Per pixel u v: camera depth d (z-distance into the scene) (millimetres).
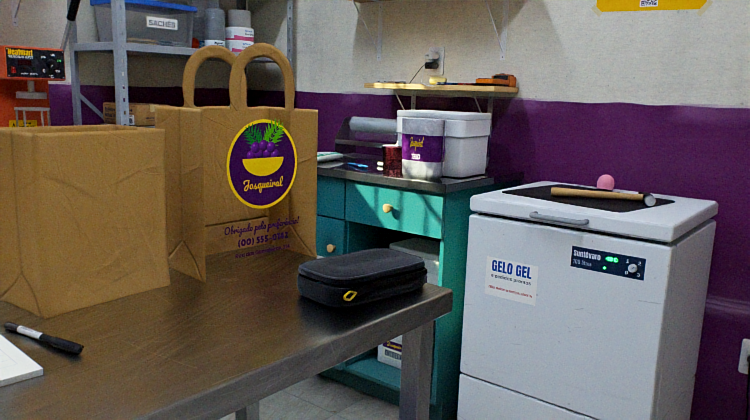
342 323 854
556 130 2411
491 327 1989
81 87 2749
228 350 754
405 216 2197
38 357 718
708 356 2178
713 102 2071
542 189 2136
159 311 876
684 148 2142
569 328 1828
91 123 2806
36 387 647
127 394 639
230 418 2284
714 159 2090
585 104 2330
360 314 891
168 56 2890
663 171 2192
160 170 953
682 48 2107
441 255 2145
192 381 672
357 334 838
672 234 1624
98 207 881
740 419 2140
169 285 990
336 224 2404
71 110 2730
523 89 2473
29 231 837
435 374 2224
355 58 2971
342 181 2357
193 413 643
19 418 587
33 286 852
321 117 3152
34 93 2296
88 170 862
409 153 2172
